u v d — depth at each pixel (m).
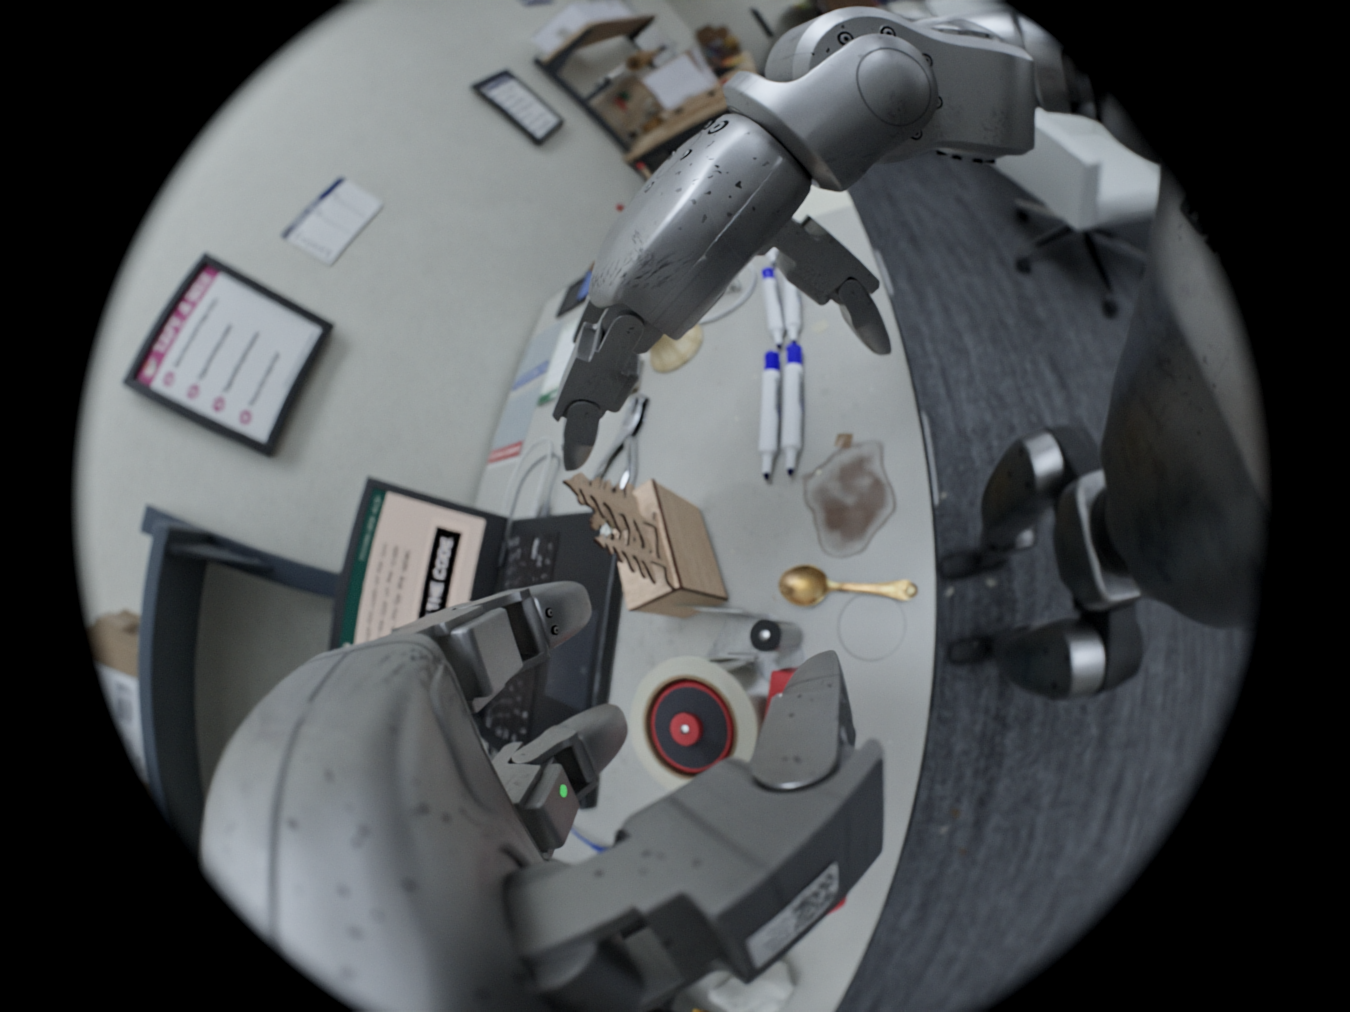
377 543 0.406
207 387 0.259
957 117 0.056
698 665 0.254
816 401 0.327
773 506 0.320
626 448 0.436
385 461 0.543
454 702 0.054
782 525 0.310
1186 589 0.073
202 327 0.233
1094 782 0.384
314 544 0.428
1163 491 0.091
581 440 0.167
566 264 0.920
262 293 0.310
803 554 0.291
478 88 0.568
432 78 0.467
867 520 0.268
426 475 0.609
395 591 0.408
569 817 0.092
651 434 0.439
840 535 0.277
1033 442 0.308
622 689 0.346
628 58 0.986
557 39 0.644
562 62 0.732
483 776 0.050
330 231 0.401
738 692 0.230
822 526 0.289
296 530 0.404
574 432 0.162
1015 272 0.899
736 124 0.076
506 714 0.402
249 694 0.287
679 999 0.162
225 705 0.246
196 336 0.227
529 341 0.819
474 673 0.082
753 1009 0.105
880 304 0.314
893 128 0.064
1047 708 0.567
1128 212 0.329
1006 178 0.947
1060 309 0.770
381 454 0.537
